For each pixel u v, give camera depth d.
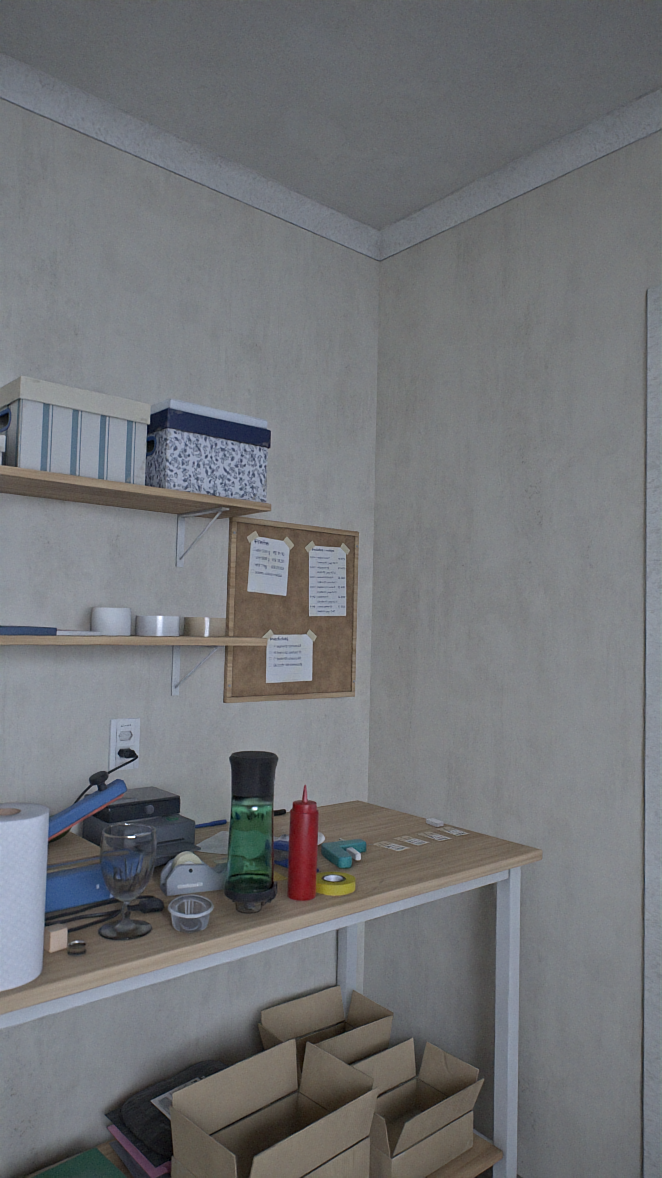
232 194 2.155
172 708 2.012
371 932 2.388
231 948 1.335
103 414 1.669
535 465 2.035
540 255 2.058
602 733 1.854
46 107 1.826
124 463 1.703
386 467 2.447
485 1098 2.046
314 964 2.285
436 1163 1.784
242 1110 1.685
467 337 2.230
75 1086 1.829
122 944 1.284
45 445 1.591
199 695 2.063
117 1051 1.896
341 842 1.829
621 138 1.886
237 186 2.155
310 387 2.326
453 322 2.272
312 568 2.296
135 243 1.976
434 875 1.682
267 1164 1.429
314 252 2.348
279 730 2.225
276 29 1.629
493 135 1.960
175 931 1.343
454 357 2.262
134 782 1.940
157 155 2.006
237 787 1.434
